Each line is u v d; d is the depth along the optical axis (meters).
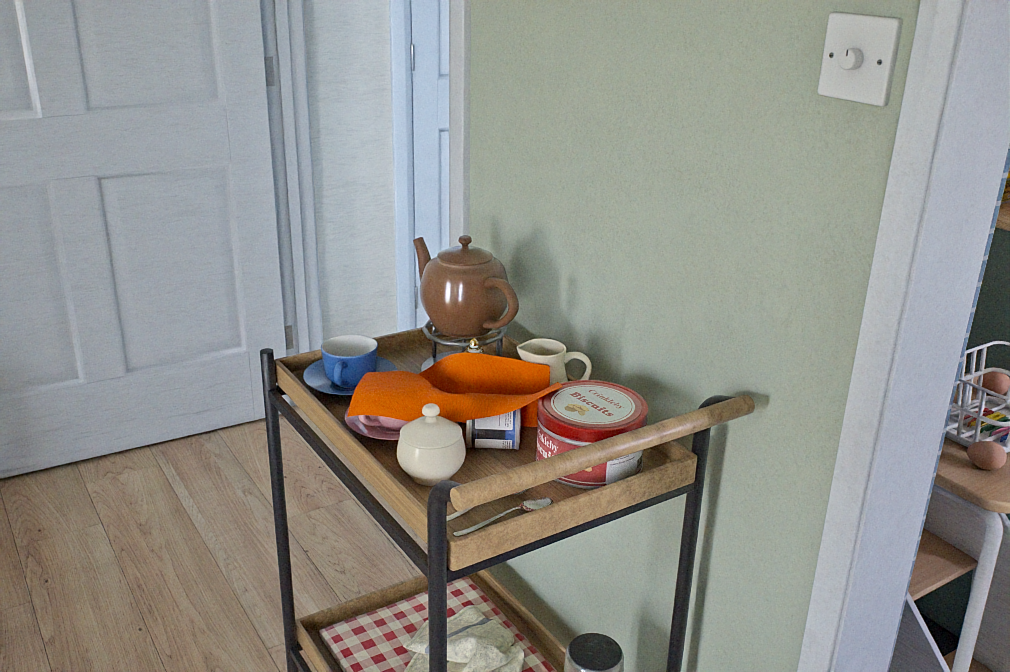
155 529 2.317
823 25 1.021
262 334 2.733
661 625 1.488
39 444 2.516
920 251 0.977
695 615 1.411
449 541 1.060
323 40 2.692
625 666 1.599
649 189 1.310
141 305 2.528
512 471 0.999
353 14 2.713
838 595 1.151
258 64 2.461
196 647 1.945
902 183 0.958
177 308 2.581
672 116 1.243
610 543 1.564
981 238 1.032
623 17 1.286
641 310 1.377
